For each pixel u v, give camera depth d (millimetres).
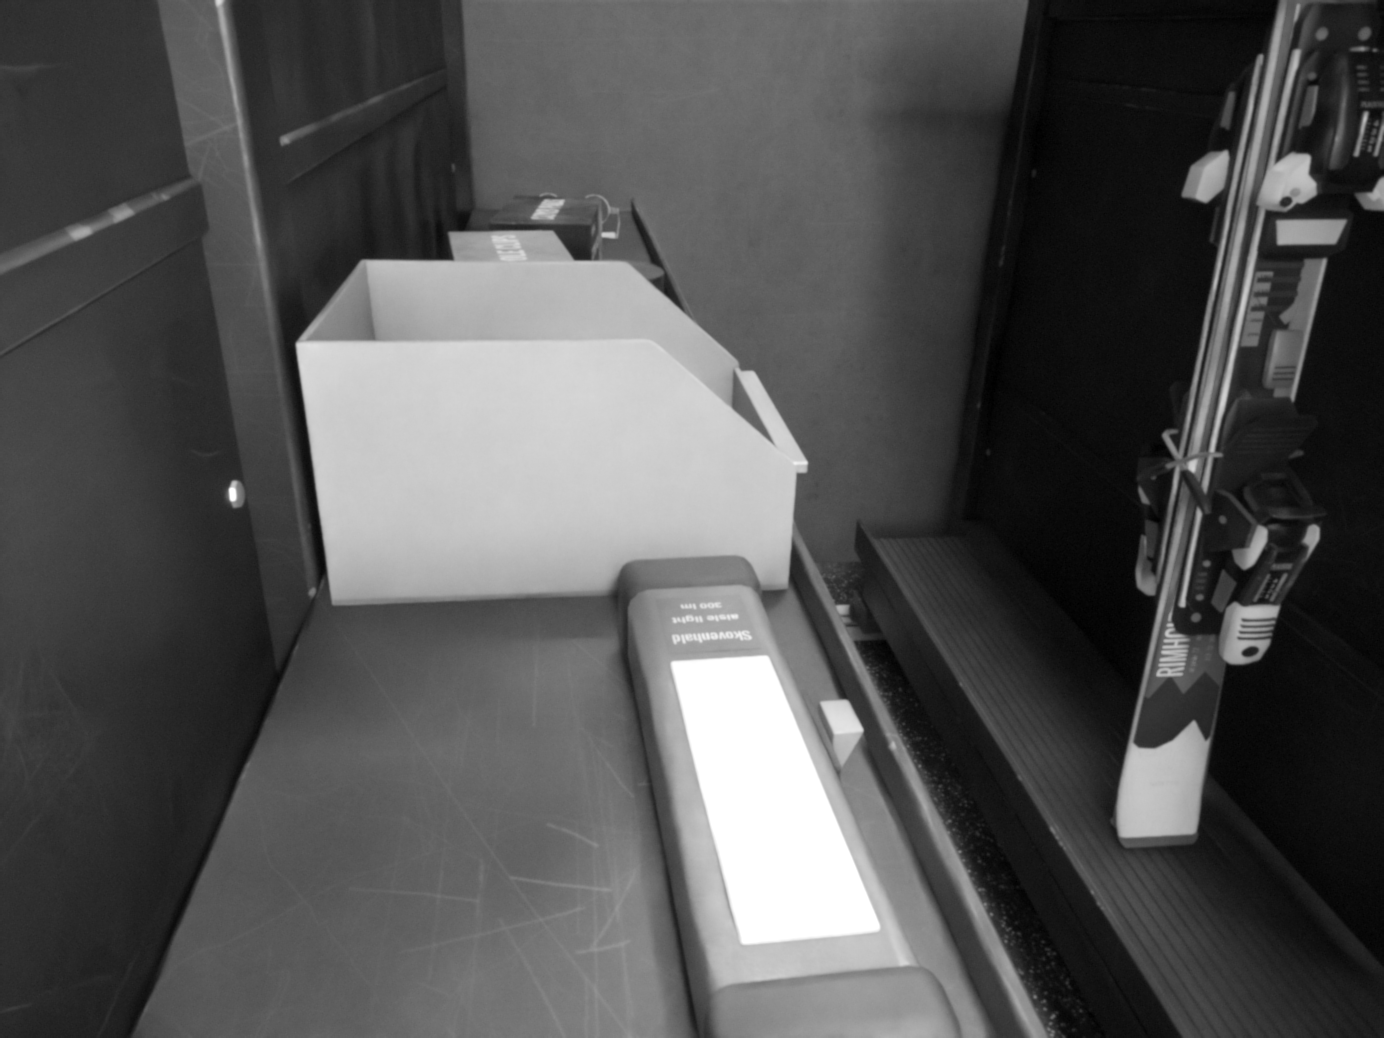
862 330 1708
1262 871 1006
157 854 345
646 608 365
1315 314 957
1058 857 982
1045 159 1464
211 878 295
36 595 271
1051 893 1010
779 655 340
